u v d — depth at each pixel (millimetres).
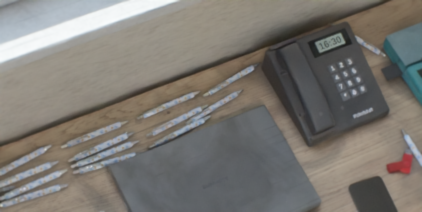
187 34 1833
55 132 1835
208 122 1881
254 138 1846
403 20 2056
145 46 1796
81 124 1850
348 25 1944
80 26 1614
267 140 1847
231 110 1900
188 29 1819
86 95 1845
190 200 1768
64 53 1685
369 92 1916
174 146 1820
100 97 1877
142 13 1642
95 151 1817
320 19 2042
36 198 1763
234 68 1950
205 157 1815
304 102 1842
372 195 1828
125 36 1734
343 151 1880
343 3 2030
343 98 1895
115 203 1775
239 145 1835
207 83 1925
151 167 1793
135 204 1752
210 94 1907
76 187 1783
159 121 1871
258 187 1795
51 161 1804
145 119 1870
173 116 1880
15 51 1577
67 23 1614
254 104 1912
